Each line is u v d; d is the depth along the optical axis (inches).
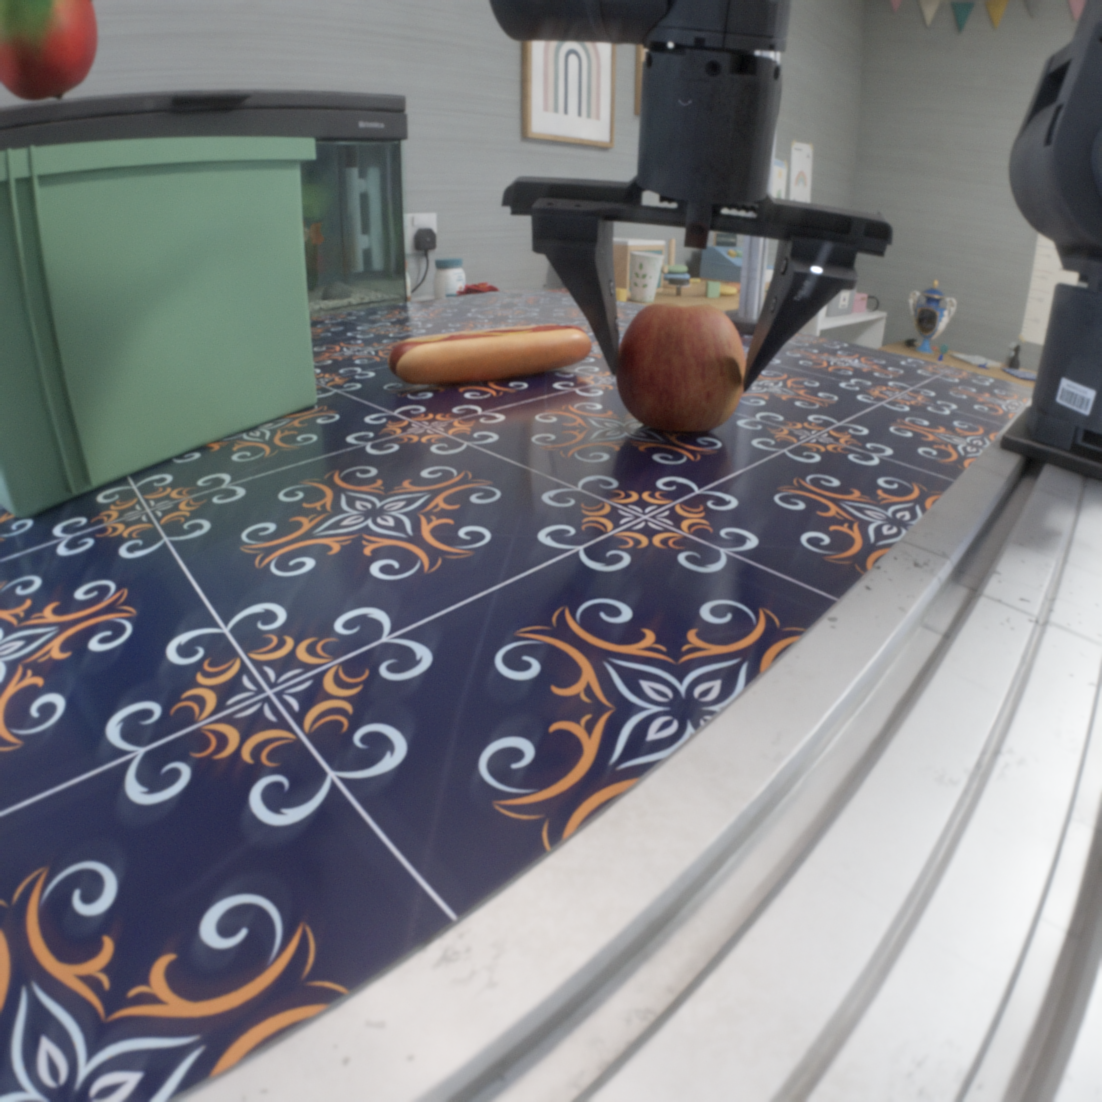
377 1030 2.13
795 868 2.85
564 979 2.37
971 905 2.51
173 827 4.63
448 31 46.92
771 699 3.94
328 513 9.96
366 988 2.29
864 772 3.39
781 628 7.32
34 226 8.36
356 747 5.62
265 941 3.85
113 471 11.07
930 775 3.29
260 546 8.97
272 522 9.67
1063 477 7.56
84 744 5.32
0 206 7.76
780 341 11.00
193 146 10.29
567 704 6.22
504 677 6.57
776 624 7.39
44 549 8.77
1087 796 3.28
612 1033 2.37
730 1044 2.08
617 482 11.10
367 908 4.17
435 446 12.67
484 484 10.99
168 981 3.45
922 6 88.06
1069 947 2.42
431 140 50.16
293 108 29.18
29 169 7.82
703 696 6.31
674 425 12.77
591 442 12.90
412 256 53.22
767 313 11.22
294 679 6.43
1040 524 6.23
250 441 13.11
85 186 8.94
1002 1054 2.03
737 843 3.17
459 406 15.13
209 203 11.22
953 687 3.95
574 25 8.41
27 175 7.83
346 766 5.41
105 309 10.05
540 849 4.71
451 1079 1.98
